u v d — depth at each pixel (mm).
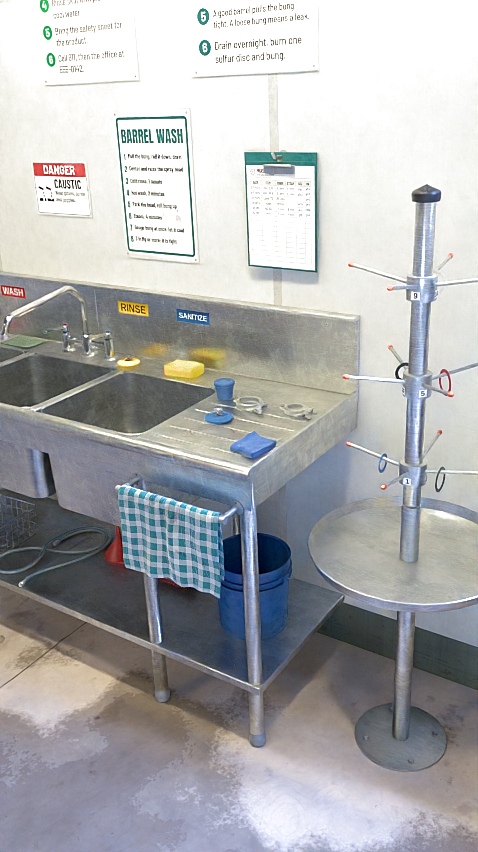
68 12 2438
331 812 2087
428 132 1969
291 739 2325
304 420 2185
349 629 2682
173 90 2332
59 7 2450
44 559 2858
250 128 2236
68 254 2803
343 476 2475
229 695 2503
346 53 2013
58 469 2378
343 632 2701
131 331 2743
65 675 2623
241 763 2251
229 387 2330
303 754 2271
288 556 2405
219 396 2347
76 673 2629
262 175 2239
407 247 2102
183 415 2257
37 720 2440
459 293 2067
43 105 2628
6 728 2415
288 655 2322
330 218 2196
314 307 2322
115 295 2726
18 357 2815
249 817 2084
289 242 2265
